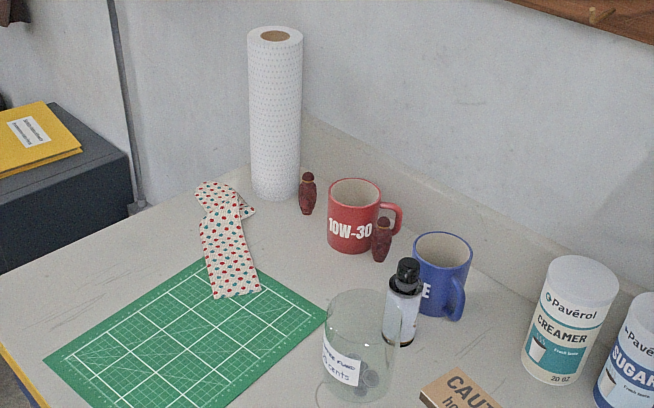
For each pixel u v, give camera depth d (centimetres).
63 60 184.8
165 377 78.1
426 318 88.3
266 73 95.0
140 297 88.9
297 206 108.1
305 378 79.2
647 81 70.2
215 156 144.5
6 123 180.4
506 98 83.9
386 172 102.5
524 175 86.8
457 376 78.1
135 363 79.6
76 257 95.5
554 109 79.6
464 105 89.2
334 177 112.6
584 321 72.8
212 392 76.6
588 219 82.5
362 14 95.9
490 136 88.2
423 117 95.5
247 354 81.5
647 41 66.4
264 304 88.8
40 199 164.7
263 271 94.7
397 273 78.2
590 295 71.3
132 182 184.7
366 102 102.9
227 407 75.3
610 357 74.5
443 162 96.3
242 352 81.7
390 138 102.3
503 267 92.8
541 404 77.5
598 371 82.0
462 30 84.5
